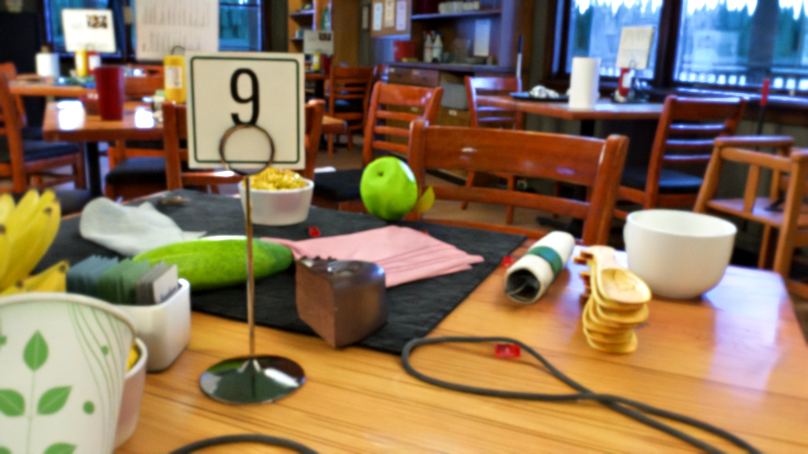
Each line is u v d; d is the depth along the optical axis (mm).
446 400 463
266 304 615
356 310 533
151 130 1950
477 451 404
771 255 2526
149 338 477
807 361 539
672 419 447
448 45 5919
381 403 456
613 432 429
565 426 435
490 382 490
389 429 425
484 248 815
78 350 303
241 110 436
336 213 958
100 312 320
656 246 655
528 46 4821
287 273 701
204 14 2329
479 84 4250
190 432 414
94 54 3742
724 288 709
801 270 2901
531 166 1321
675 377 506
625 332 545
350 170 2924
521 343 529
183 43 2309
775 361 538
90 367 305
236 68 429
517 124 4366
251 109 437
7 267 534
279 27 9448
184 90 2273
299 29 9302
